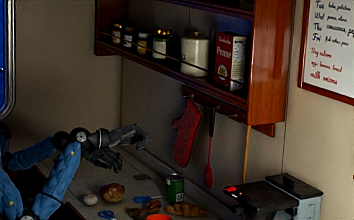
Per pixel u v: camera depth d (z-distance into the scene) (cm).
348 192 186.6
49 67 303.7
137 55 270.8
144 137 204.9
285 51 204.2
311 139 199.4
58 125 312.1
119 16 311.9
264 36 198.7
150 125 298.0
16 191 187.5
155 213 247.9
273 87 204.7
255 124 204.0
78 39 308.4
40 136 308.4
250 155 228.8
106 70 319.4
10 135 290.0
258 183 190.6
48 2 297.0
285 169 211.8
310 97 198.6
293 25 203.6
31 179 284.5
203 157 257.7
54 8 299.1
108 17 309.0
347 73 182.7
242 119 229.3
